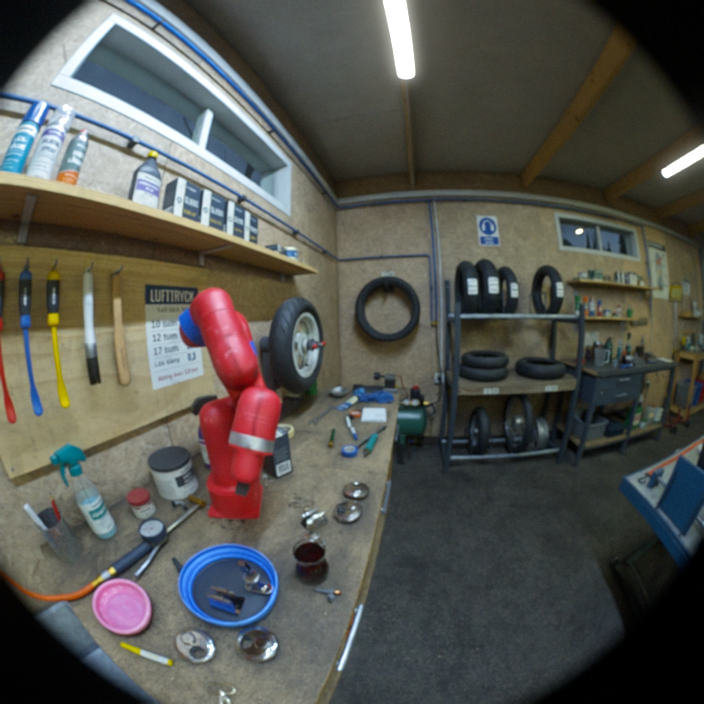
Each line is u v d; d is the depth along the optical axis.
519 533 0.929
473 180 1.900
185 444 0.664
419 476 1.752
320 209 1.903
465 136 1.394
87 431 0.344
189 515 0.418
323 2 0.406
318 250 1.874
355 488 0.544
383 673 0.303
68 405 0.284
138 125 0.394
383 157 1.837
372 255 2.257
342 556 0.355
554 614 0.294
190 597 0.200
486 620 0.455
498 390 1.585
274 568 0.316
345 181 2.256
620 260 1.450
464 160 1.734
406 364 2.257
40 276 0.242
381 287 2.261
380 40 0.649
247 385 0.428
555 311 1.431
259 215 1.088
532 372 1.553
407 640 0.465
